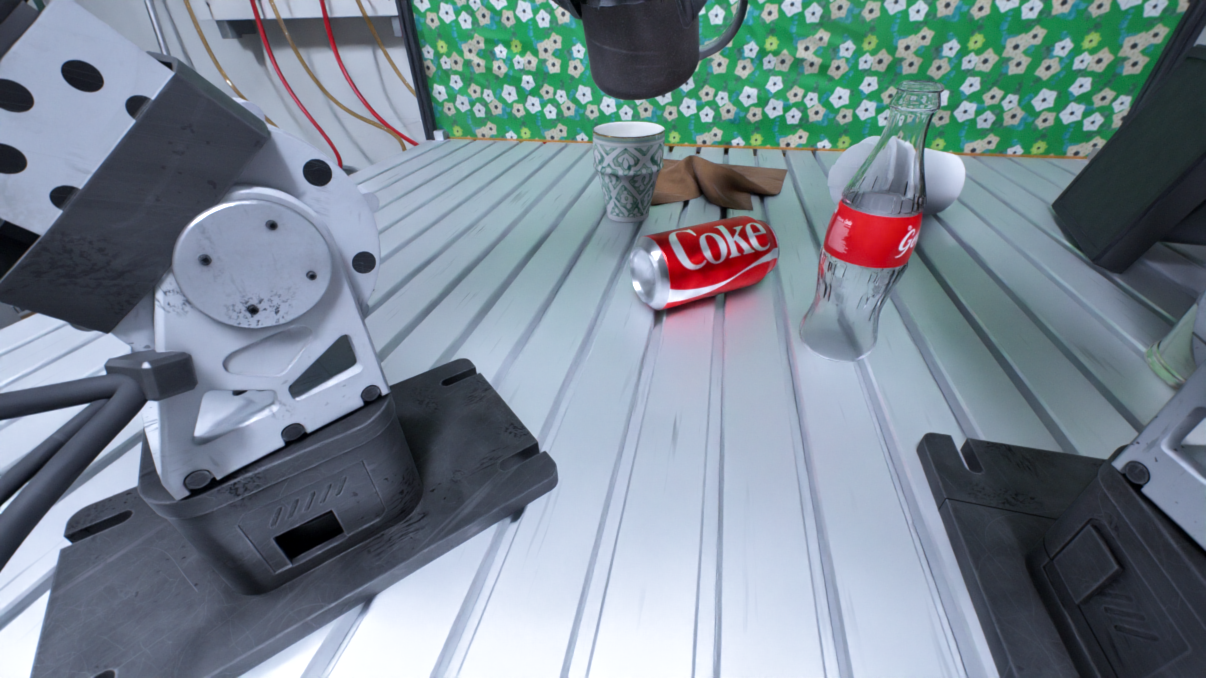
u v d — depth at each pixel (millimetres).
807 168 731
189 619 190
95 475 273
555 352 351
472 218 583
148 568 209
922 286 421
